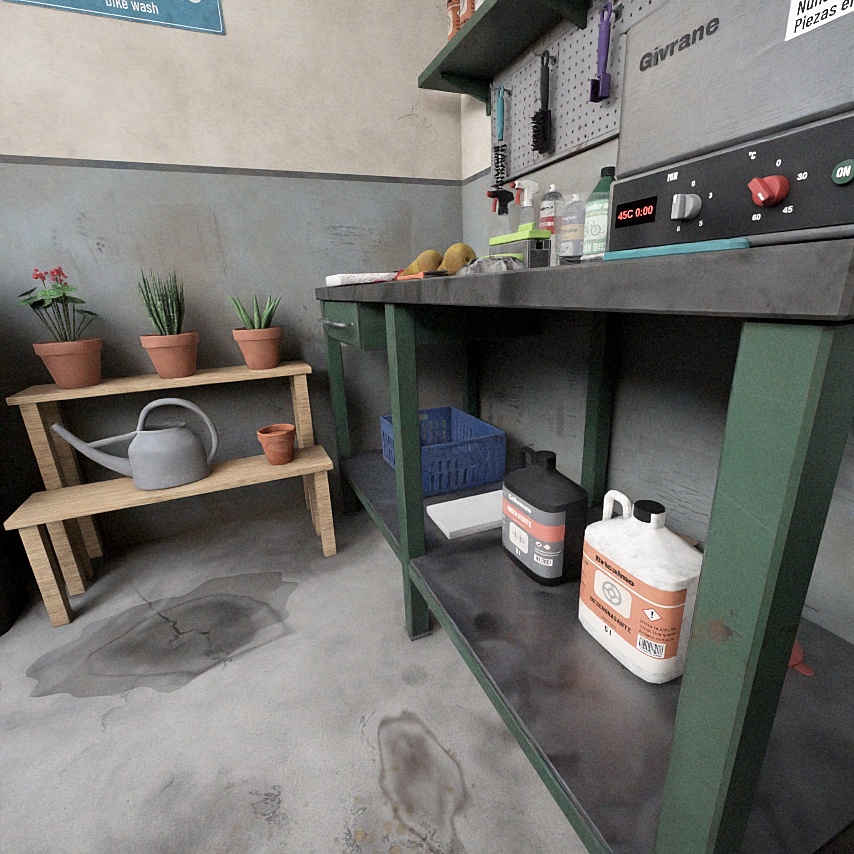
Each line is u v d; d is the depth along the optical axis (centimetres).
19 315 136.0
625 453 122.3
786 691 69.6
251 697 100.2
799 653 74.8
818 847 50.6
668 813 41.1
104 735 92.9
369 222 169.1
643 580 67.9
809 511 28.7
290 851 72.3
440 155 173.0
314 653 111.7
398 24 155.6
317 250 164.4
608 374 117.3
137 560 154.8
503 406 176.5
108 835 75.5
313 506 161.7
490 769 83.3
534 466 97.6
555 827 74.0
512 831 73.7
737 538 31.0
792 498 27.6
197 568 148.8
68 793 82.2
